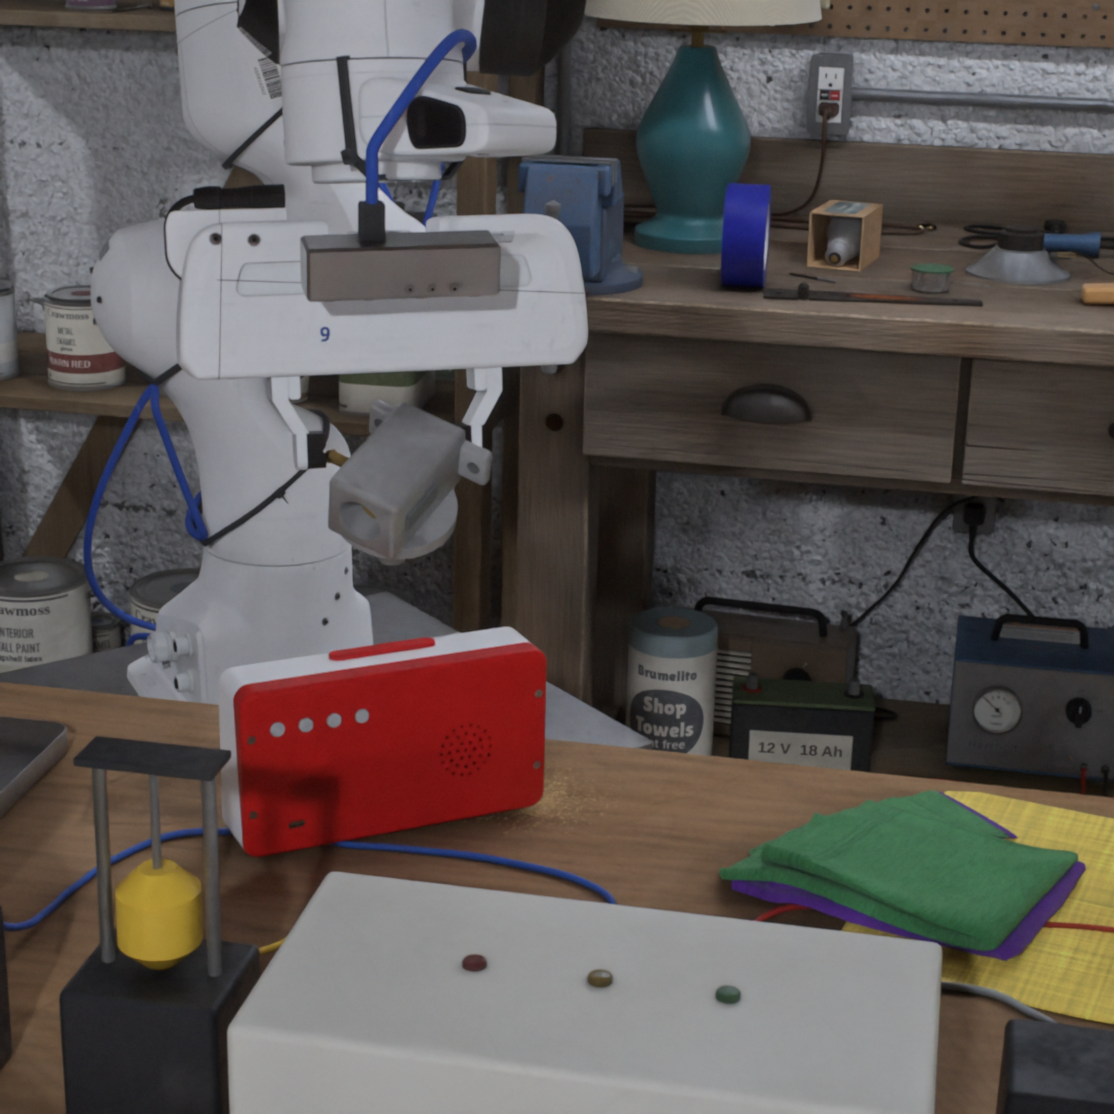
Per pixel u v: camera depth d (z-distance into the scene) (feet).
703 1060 2.519
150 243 4.787
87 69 10.119
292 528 5.017
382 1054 2.534
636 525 9.864
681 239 8.583
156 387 4.858
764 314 7.647
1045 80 9.268
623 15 8.153
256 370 3.320
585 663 8.445
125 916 2.876
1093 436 7.643
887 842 3.774
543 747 3.953
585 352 7.934
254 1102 2.593
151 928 2.867
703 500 10.180
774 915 3.627
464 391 8.974
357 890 2.900
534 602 8.342
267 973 2.687
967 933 3.473
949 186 9.395
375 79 3.204
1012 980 3.438
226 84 4.798
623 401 7.957
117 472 10.767
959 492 7.871
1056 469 7.708
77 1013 2.886
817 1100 2.446
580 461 8.118
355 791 3.806
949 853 3.735
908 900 3.544
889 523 10.028
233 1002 2.914
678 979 2.695
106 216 10.334
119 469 10.761
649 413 7.951
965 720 9.284
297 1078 2.569
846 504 10.042
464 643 3.906
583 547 8.228
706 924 2.832
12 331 9.660
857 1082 2.482
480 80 8.542
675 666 8.487
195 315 3.285
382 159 3.240
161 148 10.166
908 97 9.294
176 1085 2.891
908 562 9.797
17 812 3.947
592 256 7.518
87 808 3.969
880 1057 2.534
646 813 4.003
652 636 8.480
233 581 5.075
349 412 9.231
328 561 5.100
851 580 10.170
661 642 8.465
